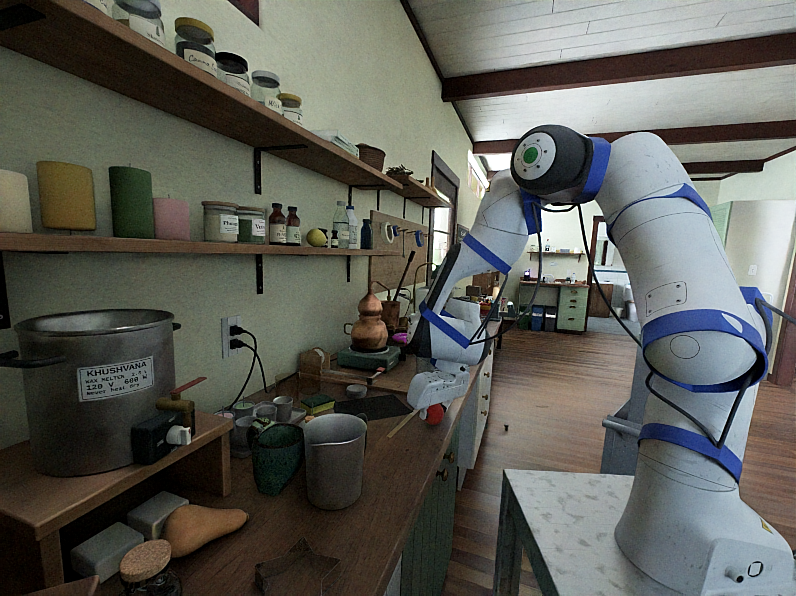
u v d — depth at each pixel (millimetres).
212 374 974
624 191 499
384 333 1410
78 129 647
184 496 655
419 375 880
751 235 4206
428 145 2689
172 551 503
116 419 484
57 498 435
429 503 969
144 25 606
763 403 3595
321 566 513
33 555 410
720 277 427
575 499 644
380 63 1794
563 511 612
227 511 570
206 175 904
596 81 2546
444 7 2063
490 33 2287
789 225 4083
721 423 454
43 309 621
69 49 545
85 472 474
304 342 1373
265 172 1099
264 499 655
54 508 419
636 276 497
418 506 679
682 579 469
